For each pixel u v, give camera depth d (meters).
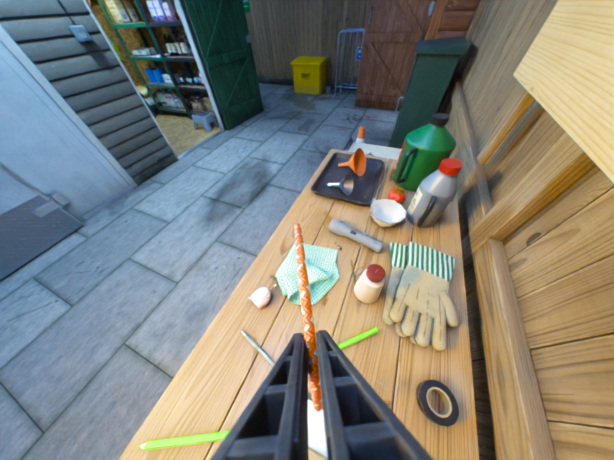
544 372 0.328
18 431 0.989
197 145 2.991
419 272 0.480
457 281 0.496
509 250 0.489
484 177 0.705
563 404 0.289
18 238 1.588
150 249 1.726
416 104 1.556
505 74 0.796
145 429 0.342
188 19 2.345
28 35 1.416
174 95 3.583
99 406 1.044
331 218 0.657
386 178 0.789
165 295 1.442
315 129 3.200
